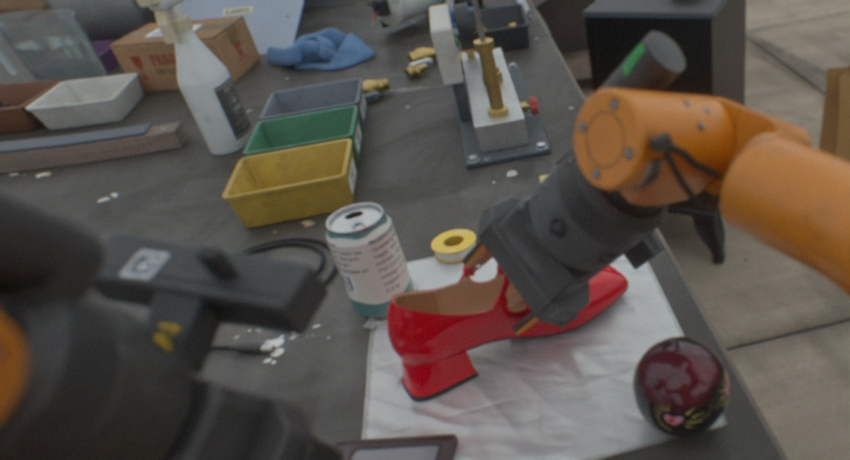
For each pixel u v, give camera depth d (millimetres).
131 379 298
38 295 277
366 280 715
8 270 269
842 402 1784
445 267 826
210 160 1149
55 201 1071
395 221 930
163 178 1108
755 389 1847
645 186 462
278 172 1029
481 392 650
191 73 1094
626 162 434
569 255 532
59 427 272
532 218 539
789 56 3845
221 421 349
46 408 266
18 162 1164
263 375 702
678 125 448
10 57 2612
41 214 278
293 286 358
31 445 267
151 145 1191
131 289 375
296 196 936
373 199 987
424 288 795
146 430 307
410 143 1134
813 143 2972
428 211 945
